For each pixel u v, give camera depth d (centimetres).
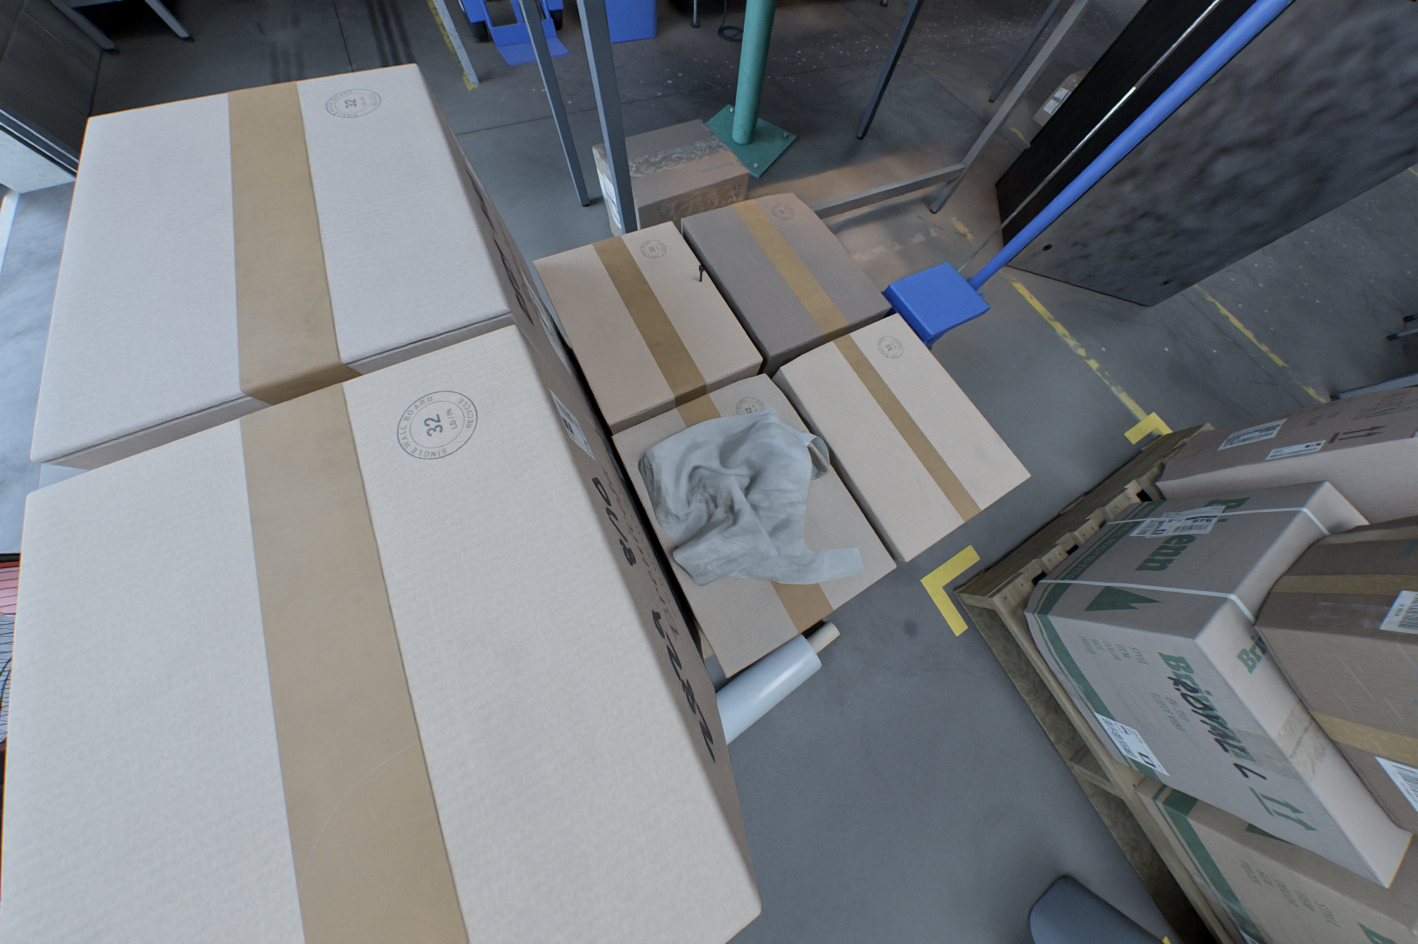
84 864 15.0
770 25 119.6
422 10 176.5
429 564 20.9
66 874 14.8
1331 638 42.9
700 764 18.7
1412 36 68.0
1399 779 40.8
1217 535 64.9
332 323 26.1
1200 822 59.6
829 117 171.5
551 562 21.5
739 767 75.8
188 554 19.9
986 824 75.6
